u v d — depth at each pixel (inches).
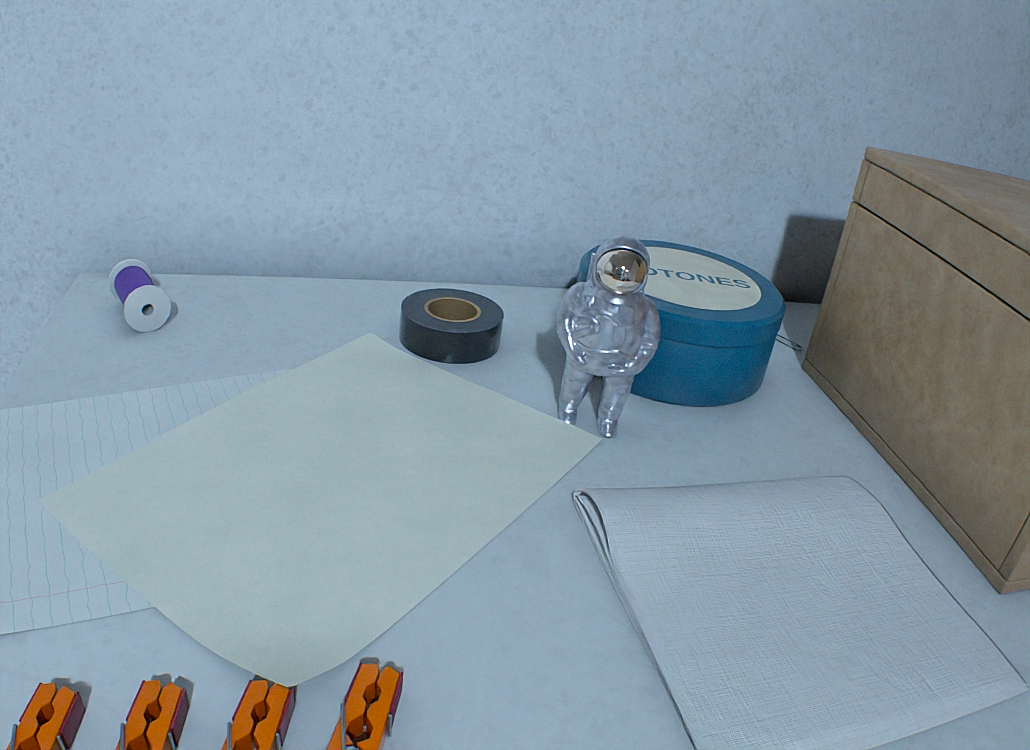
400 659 10.34
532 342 18.95
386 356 17.36
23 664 8.97
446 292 18.92
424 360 17.51
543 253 22.09
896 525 14.01
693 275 18.44
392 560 11.94
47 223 18.82
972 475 13.75
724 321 16.39
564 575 12.23
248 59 18.03
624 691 10.35
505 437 15.30
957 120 22.34
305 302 19.20
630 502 13.15
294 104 18.81
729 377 17.08
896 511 14.79
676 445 15.89
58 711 8.09
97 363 15.52
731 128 21.26
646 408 17.00
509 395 16.71
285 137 19.16
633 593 11.76
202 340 16.94
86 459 12.80
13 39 16.37
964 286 14.09
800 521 13.63
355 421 15.01
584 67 19.73
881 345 16.62
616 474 14.76
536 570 12.25
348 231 20.71
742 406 17.64
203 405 14.77
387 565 11.84
